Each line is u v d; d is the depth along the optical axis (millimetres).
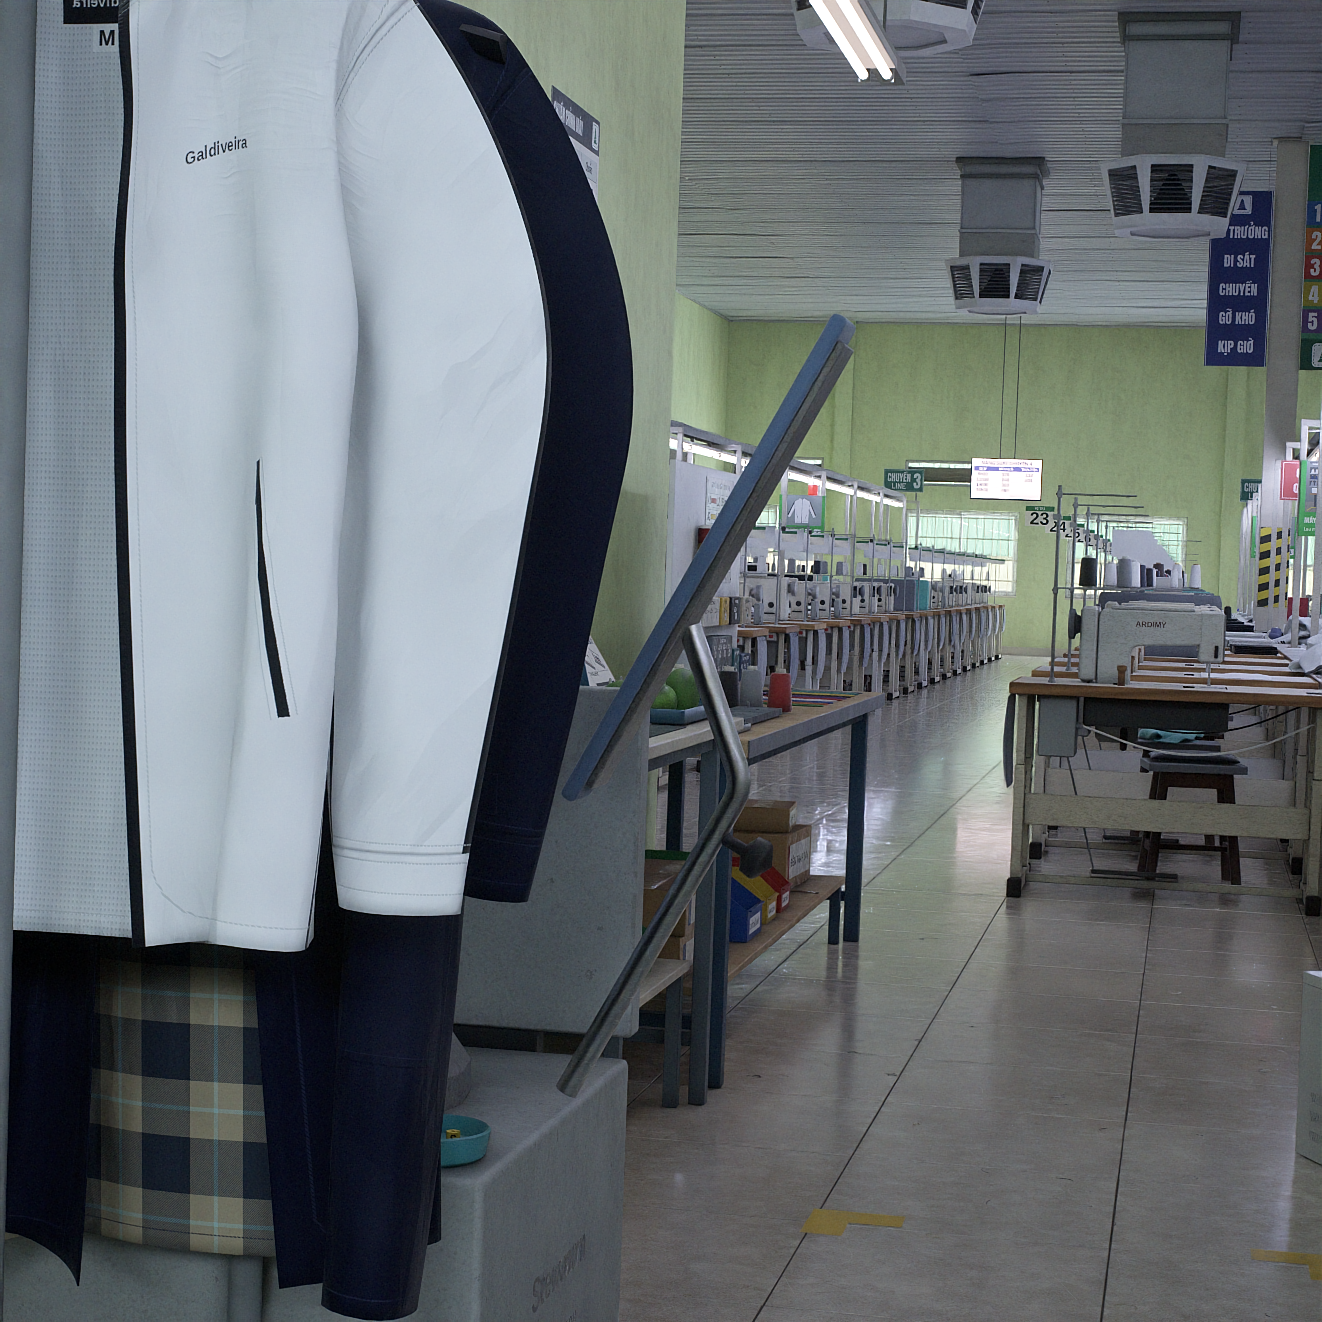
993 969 7009
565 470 1798
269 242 1570
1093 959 7260
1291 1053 5905
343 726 1638
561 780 2555
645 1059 5552
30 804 1695
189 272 1613
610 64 6663
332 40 1574
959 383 36054
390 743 1600
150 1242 1961
